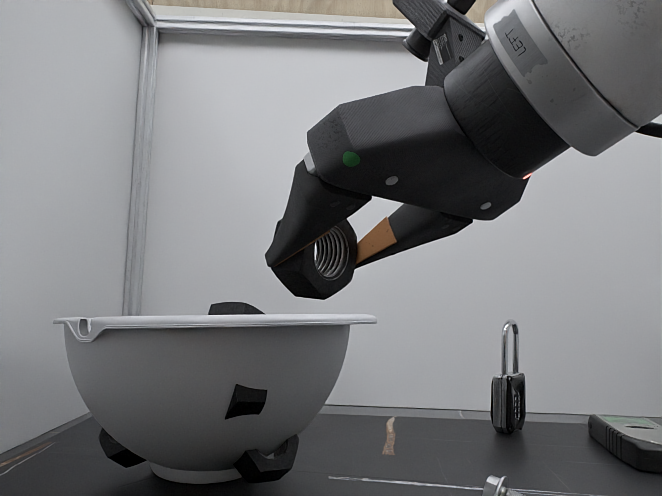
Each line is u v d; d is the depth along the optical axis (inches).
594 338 33.23
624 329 33.28
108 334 15.89
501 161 9.49
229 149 34.13
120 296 32.10
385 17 69.95
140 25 33.65
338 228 13.22
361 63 34.61
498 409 26.90
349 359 33.09
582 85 8.07
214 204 33.84
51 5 23.22
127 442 17.21
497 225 33.79
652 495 18.86
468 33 10.92
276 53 34.65
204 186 33.93
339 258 13.64
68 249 25.54
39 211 22.89
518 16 8.42
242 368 15.82
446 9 10.42
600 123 8.43
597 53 7.80
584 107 8.25
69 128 25.19
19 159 21.30
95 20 27.44
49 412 24.36
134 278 32.67
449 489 18.68
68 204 25.38
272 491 17.84
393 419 29.35
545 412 32.86
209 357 15.54
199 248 33.61
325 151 9.33
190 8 68.31
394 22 69.16
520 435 26.84
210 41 34.70
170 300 33.35
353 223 33.77
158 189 33.91
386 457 22.20
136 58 33.19
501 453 23.45
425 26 10.69
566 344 33.20
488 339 33.21
